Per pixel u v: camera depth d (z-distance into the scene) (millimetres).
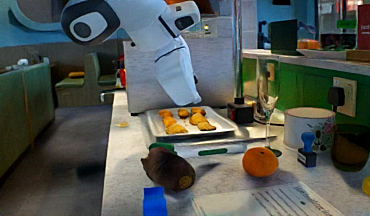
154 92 1147
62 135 3948
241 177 617
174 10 570
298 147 733
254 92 1384
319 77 893
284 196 527
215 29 1182
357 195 509
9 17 6334
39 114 3867
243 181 599
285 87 1104
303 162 650
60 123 4570
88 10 516
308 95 960
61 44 6627
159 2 548
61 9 6500
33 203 2203
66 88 5662
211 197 541
